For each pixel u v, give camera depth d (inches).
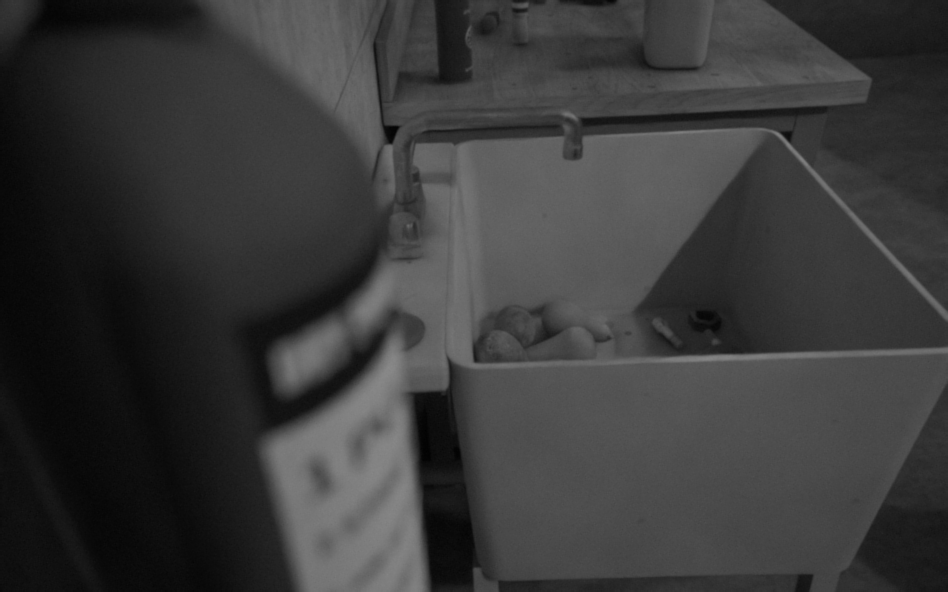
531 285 50.99
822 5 158.11
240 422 7.29
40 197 5.16
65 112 6.39
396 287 32.71
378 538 9.43
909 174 117.85
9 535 9.81
